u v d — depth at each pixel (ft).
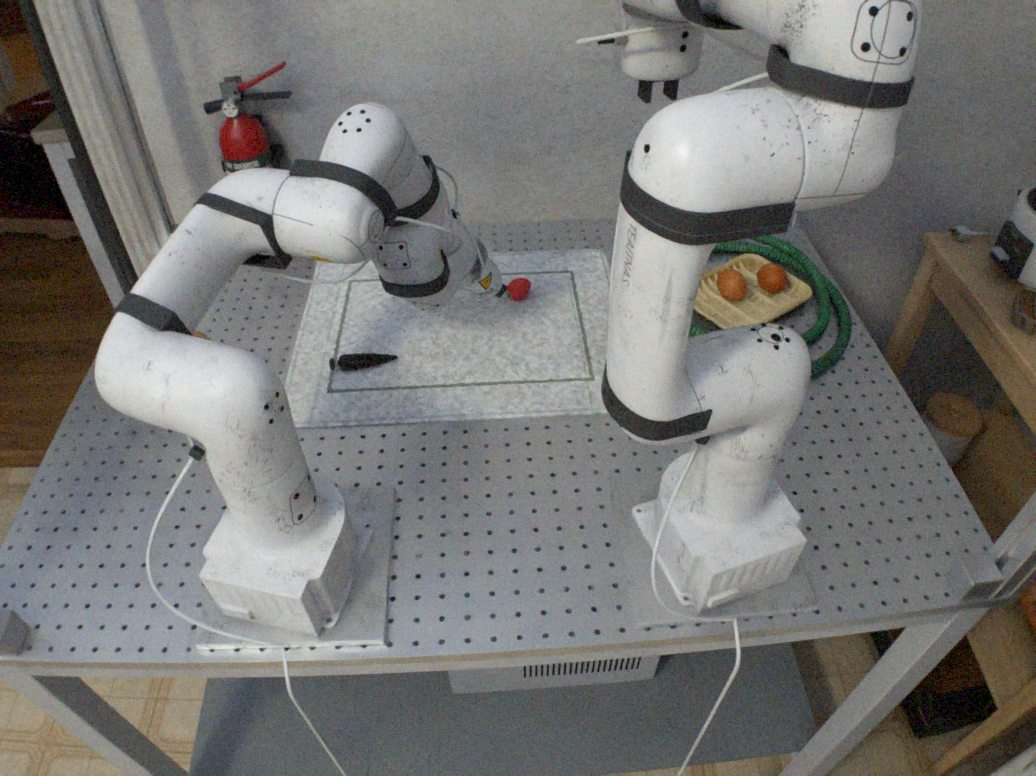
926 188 4.429
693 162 1.255
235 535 2.151
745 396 1.749
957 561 2.282
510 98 3.939
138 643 2.161
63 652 2.121
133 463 2.713
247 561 2.086
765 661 4.224
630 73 1.968
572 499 2.613
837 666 4.954
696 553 2.121
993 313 3.766
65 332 7.717
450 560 2.421
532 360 3.148
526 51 3.755
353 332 3.286
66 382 7.106
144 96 3.772
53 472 2.670
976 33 3.702
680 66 1.941
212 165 4.107
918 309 4.618
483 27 3.652
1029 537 2.084
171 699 4.730
